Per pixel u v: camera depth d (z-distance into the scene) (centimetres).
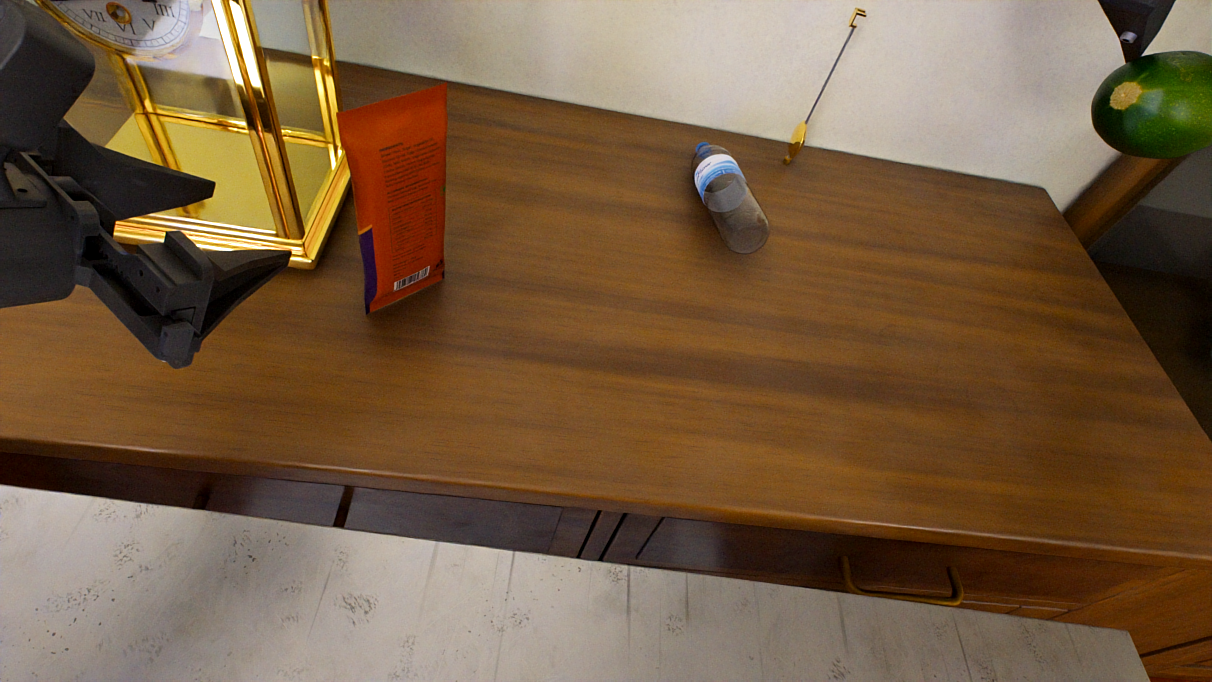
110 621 34.7
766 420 54.0
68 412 43.6
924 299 67.7
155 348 26.4
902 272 69.8
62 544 36.6
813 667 40.0
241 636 35.4
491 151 69.7
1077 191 88.8
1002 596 67.5
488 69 76.8
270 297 52.5
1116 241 92.9
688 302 61.0
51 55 22.3
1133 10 27.7
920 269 70.7
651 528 55.3
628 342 56.5
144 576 36.3
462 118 72.4
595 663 37.8
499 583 39.6
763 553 58.5
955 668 41.6
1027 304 70.4
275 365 48.7
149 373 46.4
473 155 68.7
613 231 65.3
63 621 34.3
